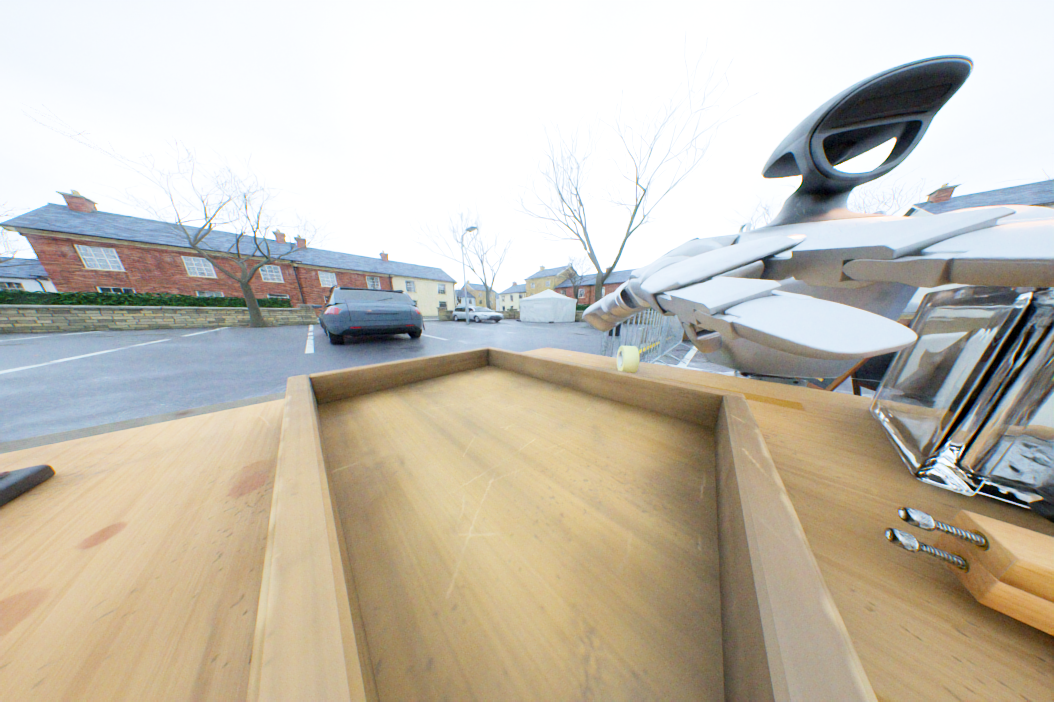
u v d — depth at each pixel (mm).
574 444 132
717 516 86
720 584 64
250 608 62
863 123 234
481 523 83
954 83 203
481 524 82
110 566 72
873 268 78
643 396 181
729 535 66
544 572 67
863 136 247
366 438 137
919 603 64
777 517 57
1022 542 58
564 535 78
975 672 52
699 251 306
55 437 552
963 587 68
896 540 71
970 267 60
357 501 92
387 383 224
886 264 74
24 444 527
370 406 183
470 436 140
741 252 119
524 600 61
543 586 64
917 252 70
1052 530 86
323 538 51
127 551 77
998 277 57
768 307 76
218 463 121
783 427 163
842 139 251
